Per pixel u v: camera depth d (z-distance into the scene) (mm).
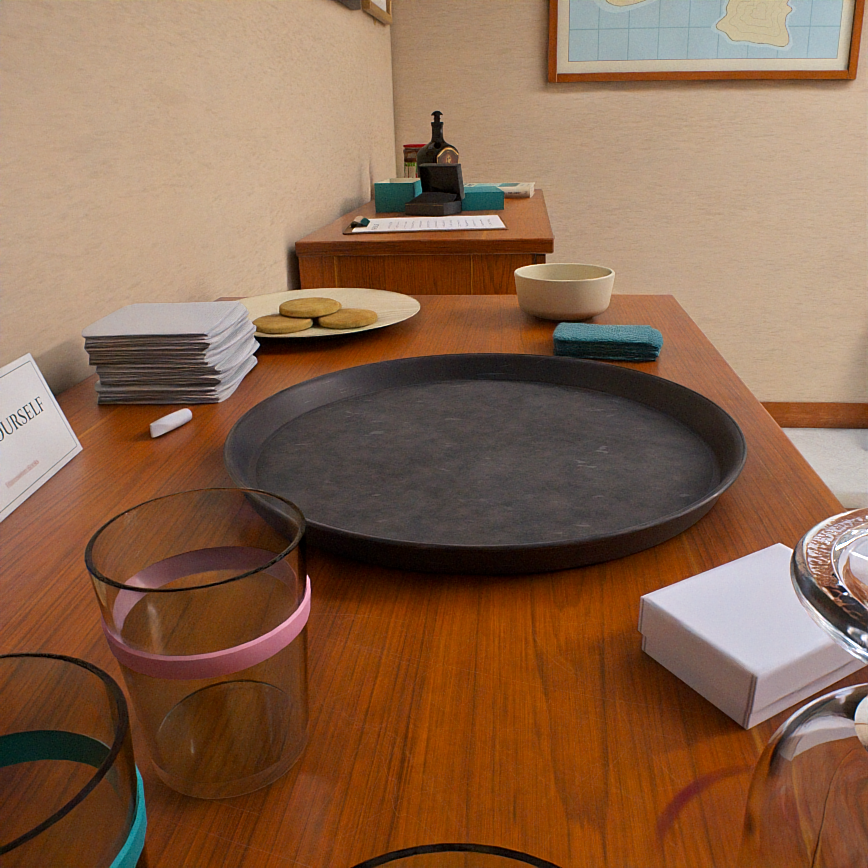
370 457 554
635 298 1026
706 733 303
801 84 2487
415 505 483
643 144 2609
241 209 1238
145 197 919
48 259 729
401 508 480
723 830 260
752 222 2662
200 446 593
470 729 310
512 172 2688
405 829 265
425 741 304
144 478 541
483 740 304
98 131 810
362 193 2165
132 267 892
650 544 430
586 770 288
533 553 401
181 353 671
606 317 933
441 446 568
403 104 2643
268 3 1339
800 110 2516
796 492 493
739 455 490
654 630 339
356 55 2054
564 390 676
